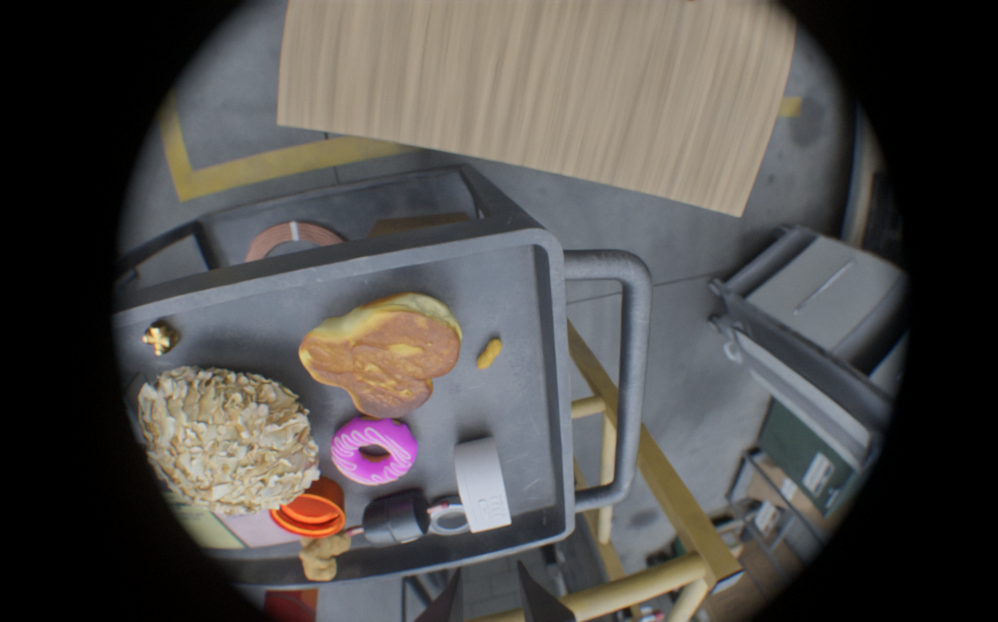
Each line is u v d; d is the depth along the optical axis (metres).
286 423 0.313
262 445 0.296
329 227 0.946
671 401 1.755
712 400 1.829
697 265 1.422
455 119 0.285
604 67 0.288
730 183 0.360
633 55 0.288
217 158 0.920
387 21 0.243
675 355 1.618
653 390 1.690
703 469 2.127
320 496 0.407
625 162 0.329
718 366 1.719
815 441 1.632
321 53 0.243
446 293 0.365
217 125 0.883
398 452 0.399
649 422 1.791
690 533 0.543
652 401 1.724
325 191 0.855
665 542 2.500
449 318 0.327
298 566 0.491
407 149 1.029
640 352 0.380
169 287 0.284
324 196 0.909
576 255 0.334
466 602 2.835
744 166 0.354
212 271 0.308
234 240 0.903
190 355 0.335
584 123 0.306
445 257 0.290
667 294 1.454
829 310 1.018
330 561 0.466
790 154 1.286
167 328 0.317
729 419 1.946
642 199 1.248
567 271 0.333
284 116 0.256
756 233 1.416
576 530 1.421
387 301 0.308
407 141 0.284
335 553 0.476
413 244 0.292
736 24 0.288
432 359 0.334
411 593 1.685
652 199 1.256
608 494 0.508
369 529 0.428
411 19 0.246
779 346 1.215
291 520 0.437
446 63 0.265
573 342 1.088
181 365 0.337
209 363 0.343
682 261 1.398
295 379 0.373
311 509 0.441
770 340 1.256
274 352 0.354
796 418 1.755
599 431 1.739
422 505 0.453
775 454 1.938
